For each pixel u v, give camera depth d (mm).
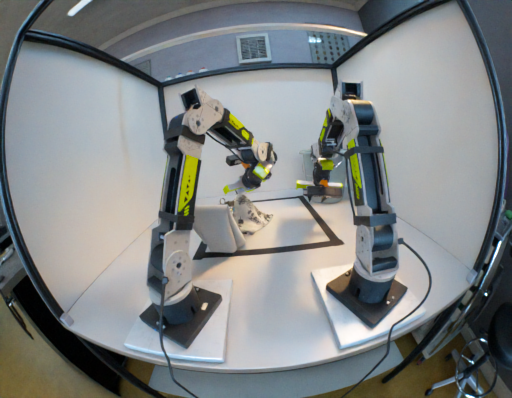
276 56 1370
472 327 312
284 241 616
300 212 835
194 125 302
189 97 332
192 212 322
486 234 186
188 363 241
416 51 317
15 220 178
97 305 352
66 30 553
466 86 176
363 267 304
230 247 544
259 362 242
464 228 294
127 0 698
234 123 397
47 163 307
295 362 232
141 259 577
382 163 301
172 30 1262
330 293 351
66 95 336
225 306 357
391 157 648
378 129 290
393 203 671
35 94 202
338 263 462
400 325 227
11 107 119
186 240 319
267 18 1225
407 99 468
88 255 450
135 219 753
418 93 402
